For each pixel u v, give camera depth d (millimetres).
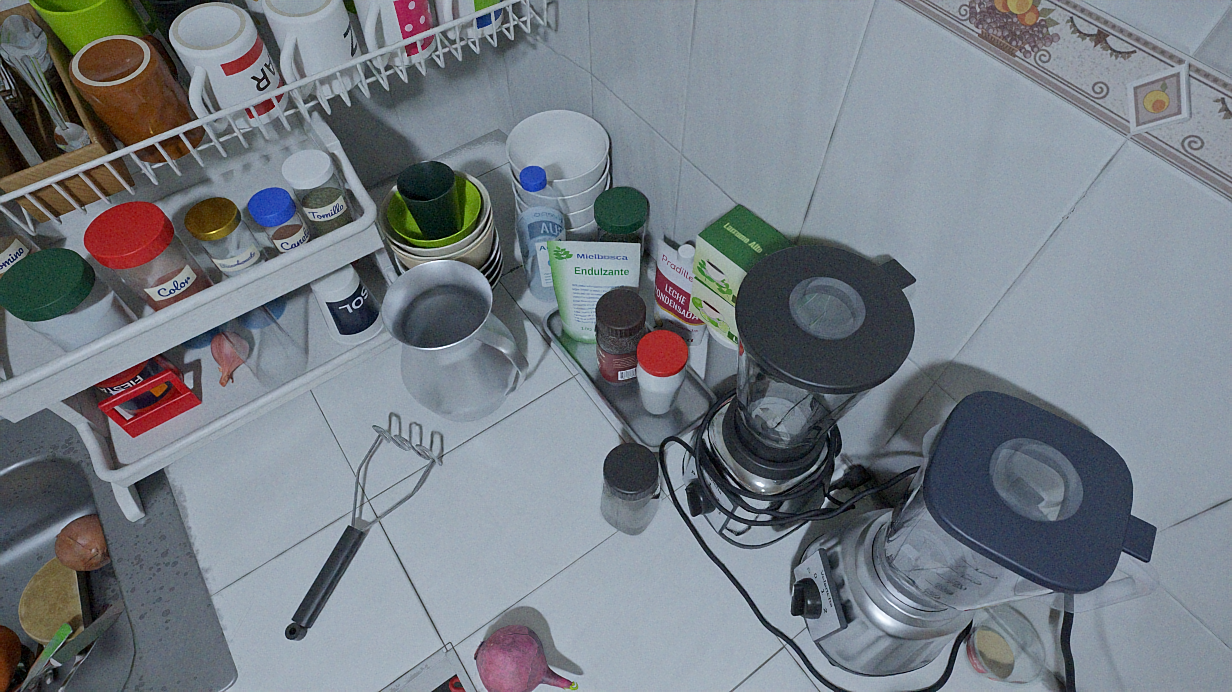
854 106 569
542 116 972
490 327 822
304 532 825
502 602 779
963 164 509
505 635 701
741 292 551
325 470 869
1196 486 481
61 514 959
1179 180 393
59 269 650
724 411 745
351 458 878
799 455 681
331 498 848
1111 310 468
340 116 1026
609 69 878
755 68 647
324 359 924
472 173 1163
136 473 813
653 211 976
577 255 844
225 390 897
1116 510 448
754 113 681
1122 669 638
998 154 481
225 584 792
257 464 874
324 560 806
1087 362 505
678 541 815
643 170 939
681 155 837
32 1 653
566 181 899
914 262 601
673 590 784
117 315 696
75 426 825
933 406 677
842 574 663
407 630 763
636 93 852
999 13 431
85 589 916
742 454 694
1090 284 472
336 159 772
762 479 702
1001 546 436
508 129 1200
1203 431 456
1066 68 414
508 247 1071
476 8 776
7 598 919
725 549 809
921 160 539
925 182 547
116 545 814
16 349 719
